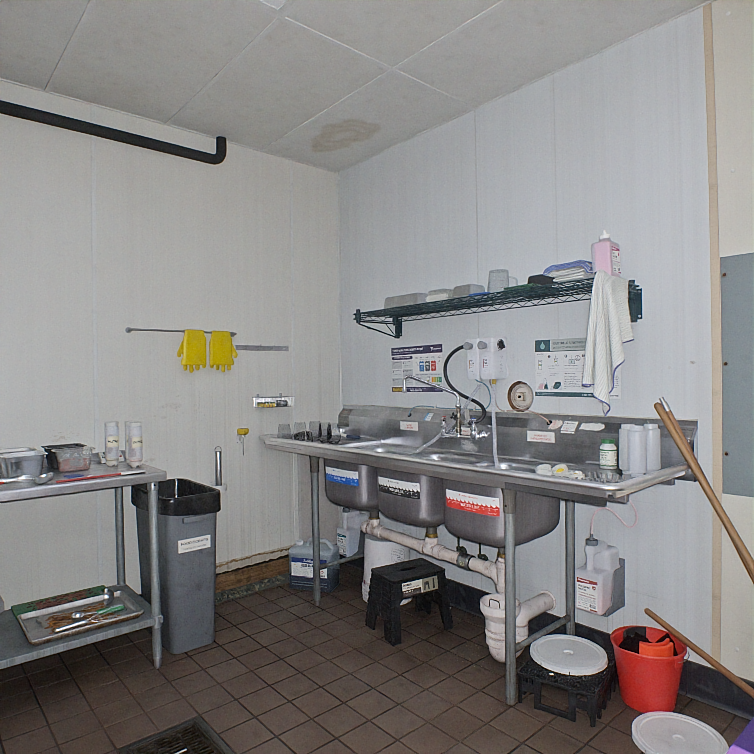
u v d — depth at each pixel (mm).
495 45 2396
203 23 2211
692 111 2165
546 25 2256
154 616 2470
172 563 2587
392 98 2857
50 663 2524
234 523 3374
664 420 2165
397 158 3444
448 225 3140
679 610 2234
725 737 1928
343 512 3613
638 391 2351
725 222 2088
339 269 3902
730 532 1972
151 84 2669
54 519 2729
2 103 2534
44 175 2703
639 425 2338
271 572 3527
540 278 2581
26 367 2654
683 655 2057
